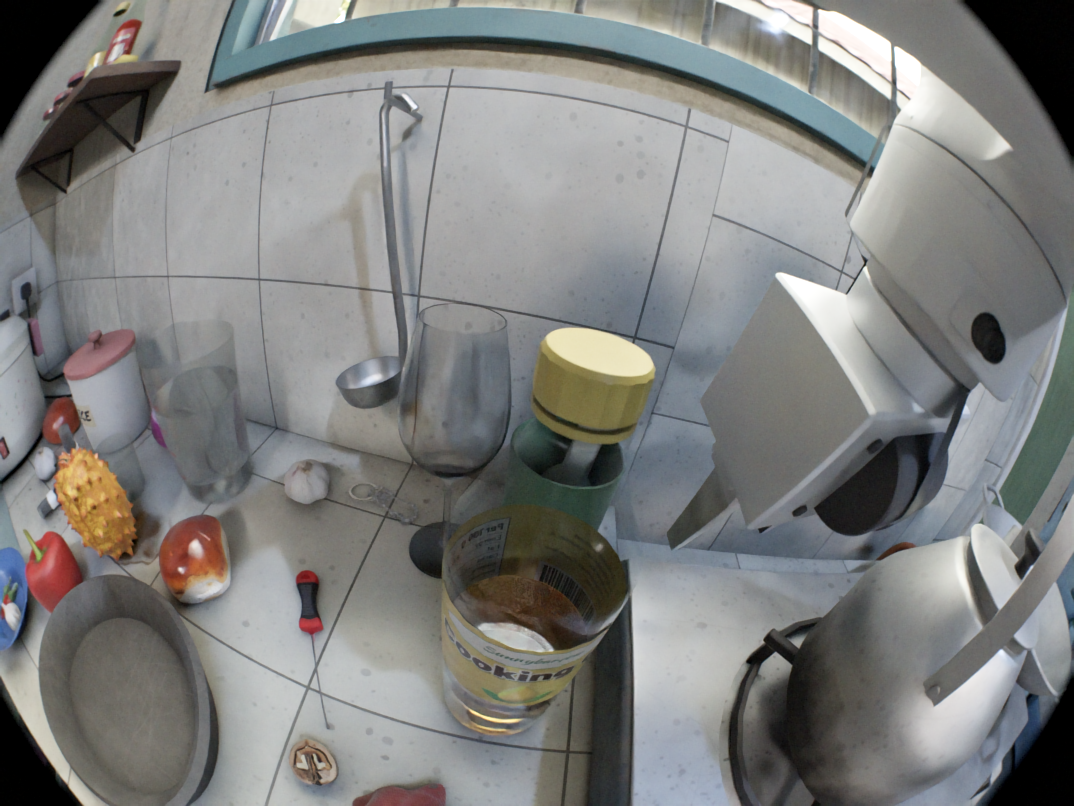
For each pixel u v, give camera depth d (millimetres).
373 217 324
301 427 461
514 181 301
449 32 216
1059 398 243
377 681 249
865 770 73
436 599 328
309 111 265
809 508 123
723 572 284
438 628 303
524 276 344
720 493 165
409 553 364
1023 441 313
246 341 404
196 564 234
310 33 204
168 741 115
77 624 127
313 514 373
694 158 270
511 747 224
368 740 205
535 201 308
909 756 56
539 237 325
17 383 189
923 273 62
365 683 245
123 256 343
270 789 139
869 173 236
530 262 337
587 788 198
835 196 257
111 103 159
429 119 274
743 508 129
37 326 242
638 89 248
